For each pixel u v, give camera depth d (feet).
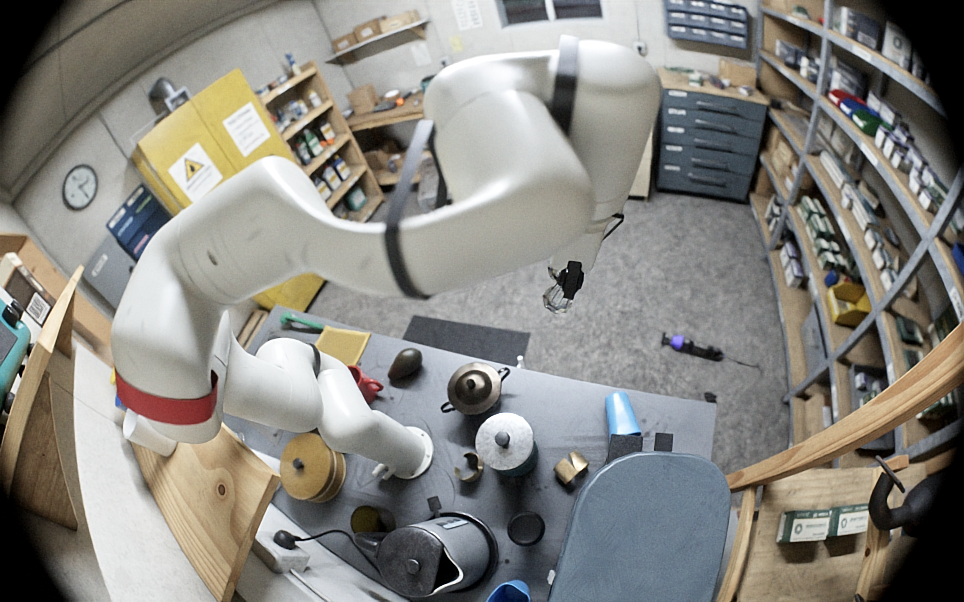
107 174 3.533
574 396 2.270
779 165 4.567
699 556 0.722
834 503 0.883
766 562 0.926
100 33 1.201
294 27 6.707
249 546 0.855
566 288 1.123
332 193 8.718
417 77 8.652
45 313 0.785
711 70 5.314
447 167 0.553
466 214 0.438
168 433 0.623
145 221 4.704
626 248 6.696
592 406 2.185
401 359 2.605
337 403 1.559
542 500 1.879
